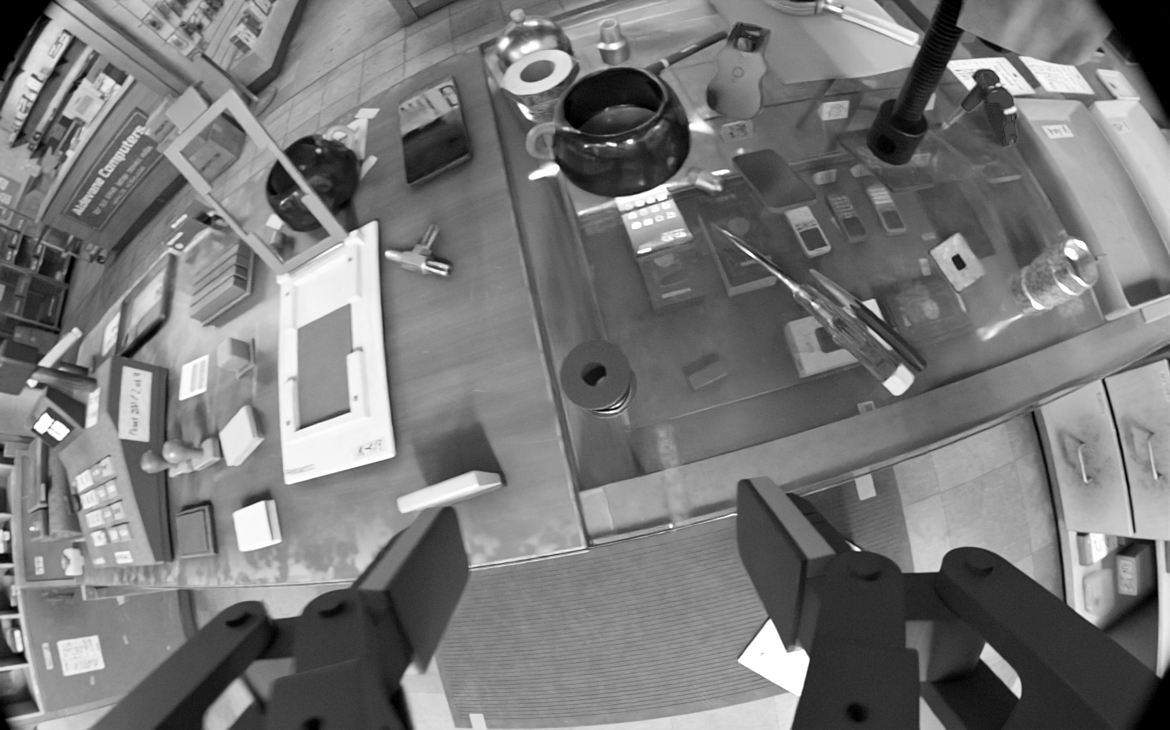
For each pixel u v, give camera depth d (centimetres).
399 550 8.1
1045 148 21.4
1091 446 64.6
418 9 189.8
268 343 41.2
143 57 135.5
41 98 221.7
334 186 38.4
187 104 22.3
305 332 38.1
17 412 110.0
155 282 53.3
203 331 45.9
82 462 40.5
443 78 41.2
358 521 34.1
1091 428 64.2
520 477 31.2
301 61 225.7
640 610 111.4
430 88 41.3
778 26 32.9
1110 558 67.3
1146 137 18.3
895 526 97.8
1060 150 22.9
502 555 30.5
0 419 99.9
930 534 94.5
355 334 36.4
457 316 35.0
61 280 314.1
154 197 237.0
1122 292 17.9
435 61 178.7
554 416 31.4
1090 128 20.4
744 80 28.6
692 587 109.4
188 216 46.6
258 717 5.4
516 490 31.1
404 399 34.9
